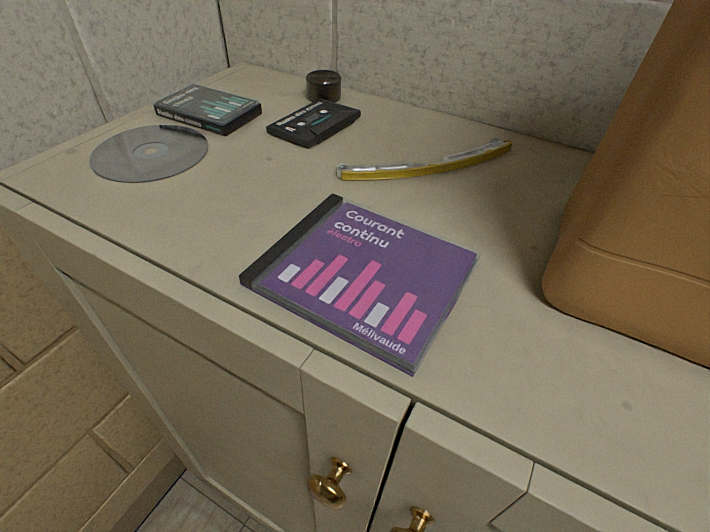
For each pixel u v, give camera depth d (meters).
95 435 0.715
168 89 0.571
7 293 0.487
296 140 0.443
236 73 0.590
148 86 0.543
